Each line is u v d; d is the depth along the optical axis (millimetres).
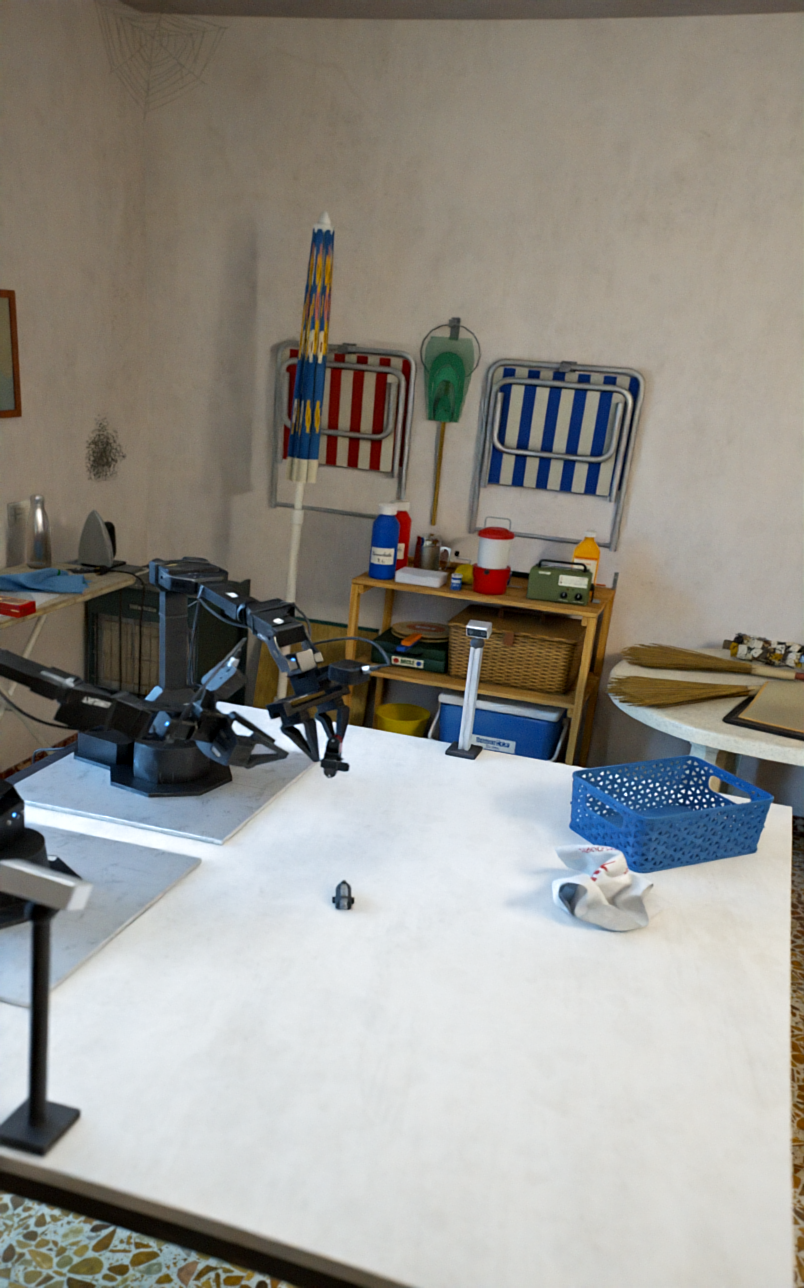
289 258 3859
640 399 3614
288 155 3759
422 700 4222
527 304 3667
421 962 1523
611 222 3522
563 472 3749
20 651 3753
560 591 3572
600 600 3662
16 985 1406
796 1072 2694
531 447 3754
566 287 3616
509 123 3529
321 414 3663
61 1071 1277
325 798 2002
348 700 3852
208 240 3927
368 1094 1270
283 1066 1304
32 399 3563
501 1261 1077
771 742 2904
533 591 3593
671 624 3844
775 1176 1210
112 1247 2086
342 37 3604
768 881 1830
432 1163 1181
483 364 3767
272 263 3882
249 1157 1172
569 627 3754
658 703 3092
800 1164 2414
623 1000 1478
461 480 3911
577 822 1935
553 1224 1122
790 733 2962
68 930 1527
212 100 3782
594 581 3674
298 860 1772
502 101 3517
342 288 3834
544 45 3441
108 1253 2074
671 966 1565
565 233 3570
